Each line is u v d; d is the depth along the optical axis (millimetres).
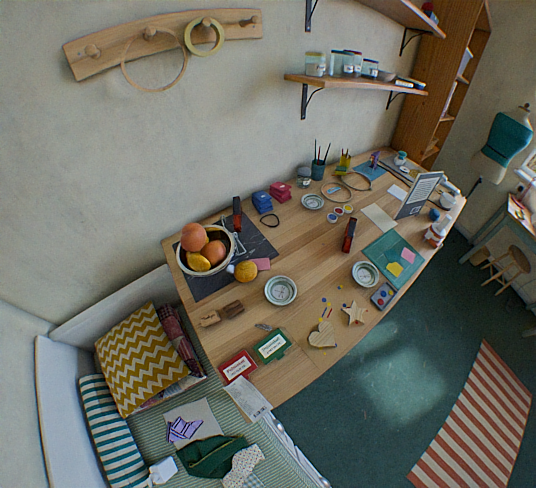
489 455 438
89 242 513
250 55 413
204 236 567
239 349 482
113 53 228
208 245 572
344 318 519
